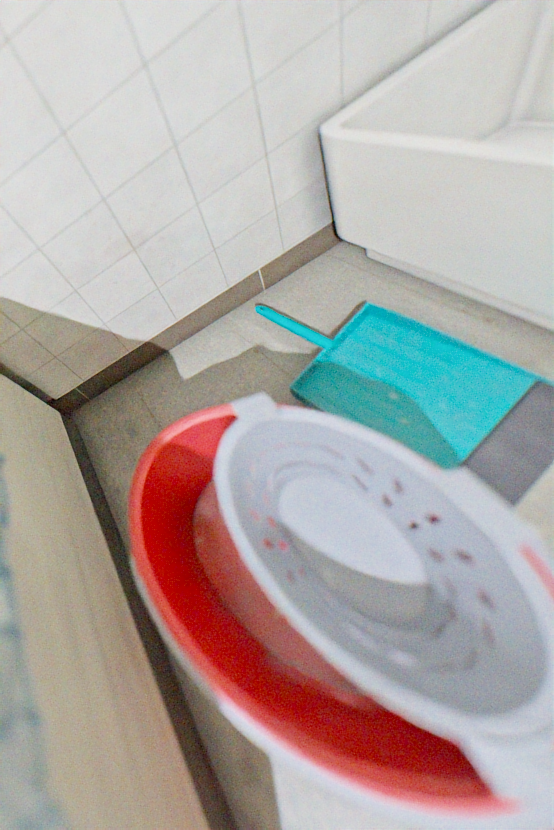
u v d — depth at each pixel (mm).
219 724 397
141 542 393
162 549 420
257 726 264
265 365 614
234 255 621
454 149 354
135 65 391
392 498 328
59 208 476
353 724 287
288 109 472
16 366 655
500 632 240
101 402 771
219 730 394
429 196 409
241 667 327
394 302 558
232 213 560
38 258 518
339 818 322
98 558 471
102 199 484
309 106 478
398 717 297
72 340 651
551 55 464
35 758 205
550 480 369
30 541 376
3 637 219
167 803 299
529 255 363
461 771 219
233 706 277
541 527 355
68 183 457
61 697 280
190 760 359
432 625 284
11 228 476
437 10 441
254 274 666
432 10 439
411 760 239
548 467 375
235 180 522
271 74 437
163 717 368
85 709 292
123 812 260
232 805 360
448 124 512
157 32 376
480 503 258
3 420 503
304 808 336
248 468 386
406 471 299
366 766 234
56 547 408
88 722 286
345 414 503
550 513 357
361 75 469
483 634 249
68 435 684
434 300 529
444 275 471
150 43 381
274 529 369
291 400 557
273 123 480
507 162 322
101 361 714
